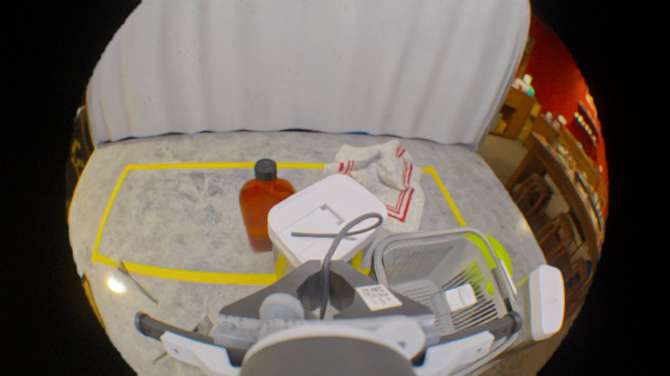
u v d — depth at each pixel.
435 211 0.599
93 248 0.309
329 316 0.375
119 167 0.507
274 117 0.702
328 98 0.687
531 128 2.880
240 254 0.428
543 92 2.699
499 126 2.889
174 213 0.456
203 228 0.449
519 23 0.471
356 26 0.524
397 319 0.061
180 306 0.323
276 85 0.626
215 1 0.389
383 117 0.768
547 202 1.471
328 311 0.382
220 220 0.472
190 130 0.659
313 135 0.749
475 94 0.730
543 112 2.823
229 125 0.688
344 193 0.306
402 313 0.084
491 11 0.460
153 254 0.374
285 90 0.652
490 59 0.620
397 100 0.738
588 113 1.524
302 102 0.698
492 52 0.597
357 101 0.720
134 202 0.444
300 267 0.141
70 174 0.751
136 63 0.427
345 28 0.526
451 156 0.818
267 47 0.533
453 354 0.061
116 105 0.501
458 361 0.063
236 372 0.053
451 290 0.272
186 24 0.413
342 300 0.128
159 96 0.555
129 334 0.229
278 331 0.060
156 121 0.606
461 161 0.809
